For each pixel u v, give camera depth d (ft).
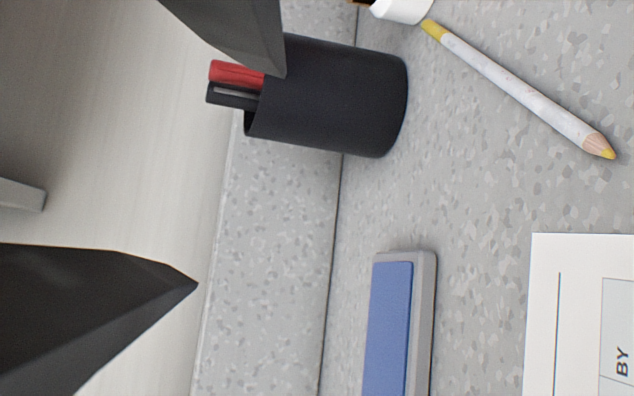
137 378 1.678
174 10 0.416
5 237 1.725
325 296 1.663
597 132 0.742
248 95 1.429
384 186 1.425
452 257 1.057
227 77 1.490
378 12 1.398
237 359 1.592
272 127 1.393
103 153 1.822
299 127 1.389
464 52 1.097
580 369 0.715
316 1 1.887
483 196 0.996
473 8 1.154
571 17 0.858
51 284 0.338
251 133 1.427
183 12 0.410
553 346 0.767
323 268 1.682
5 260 0.352
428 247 1.152
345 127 1.385
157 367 1.692
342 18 1.884
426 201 1.196
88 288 0.349
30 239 1.733
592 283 0.722
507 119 0.969
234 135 1.745
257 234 1.681
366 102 1.369
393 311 1.153
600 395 0.679
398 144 1.390
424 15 1.371
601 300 0.703
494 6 1.077
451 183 1.111
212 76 1.490
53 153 1.802
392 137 1.397
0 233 1.726
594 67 0.792
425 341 1.062
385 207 1.395
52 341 0.276
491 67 0.999
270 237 1.684
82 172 1.800
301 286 1.662
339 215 1.713
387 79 1.386
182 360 1.705
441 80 1.232
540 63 0.910
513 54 0.988
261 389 1.581
